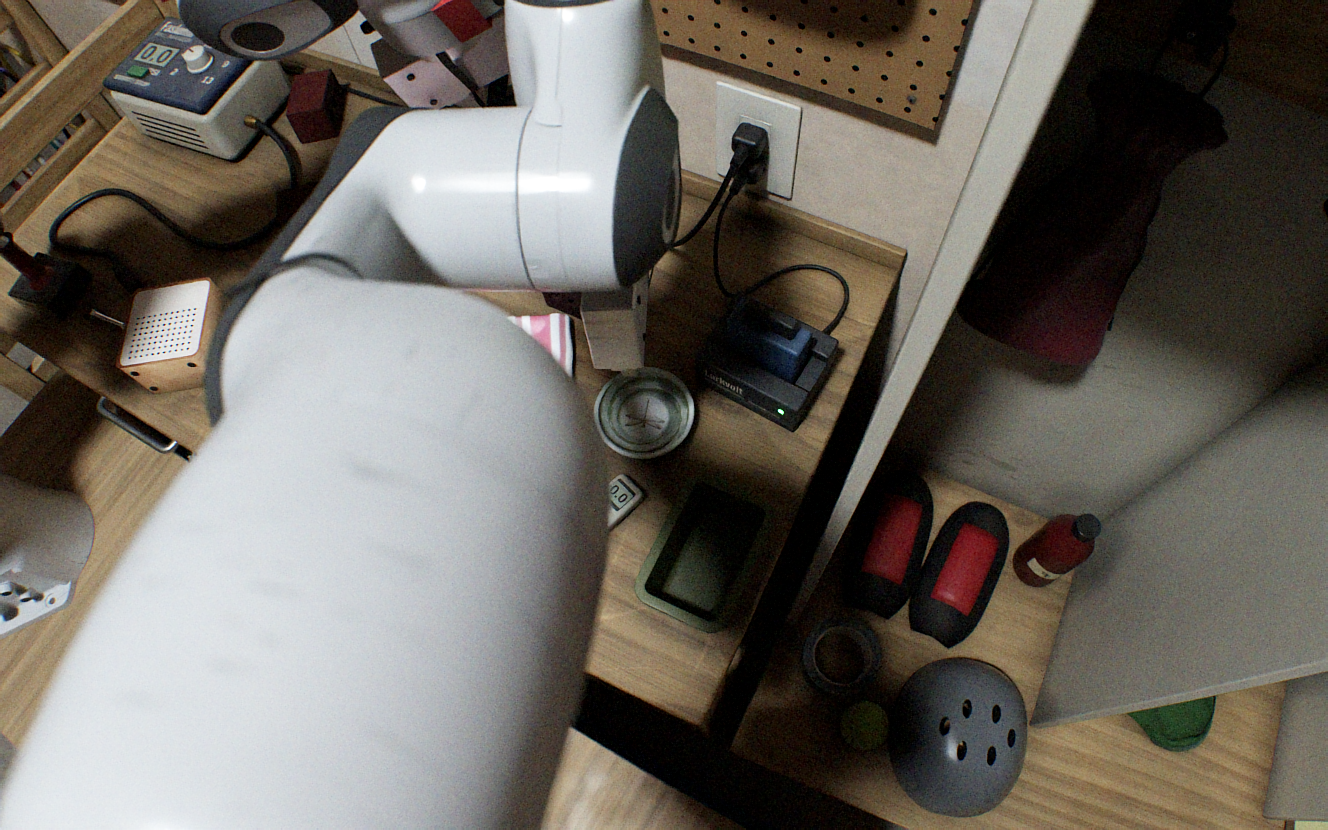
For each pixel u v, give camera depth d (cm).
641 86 40.5
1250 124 53.0
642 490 75.0
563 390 20.7
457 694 13.2
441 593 14.0
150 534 13.9
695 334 82.7
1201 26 43.6
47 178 141.6
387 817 11.2
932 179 74.4
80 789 9.9
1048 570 107.4
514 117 37.8
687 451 76.8
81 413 92.9
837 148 76.5
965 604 110.0
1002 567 115.4
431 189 36.5
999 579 115.8
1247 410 78.7
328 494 14.2
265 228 88.3
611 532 73.1
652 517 73.8
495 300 84.5
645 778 75.5
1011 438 105.0
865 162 76.5
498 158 36.5
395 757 11.8
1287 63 46.6
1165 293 70.9
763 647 154.5
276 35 45.7
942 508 120.9
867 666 106.1
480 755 13.1
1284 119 51.4
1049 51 23.9
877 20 59.7
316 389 16.7
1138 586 89.8
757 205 87.4
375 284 23.2
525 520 16.6
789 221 87.4
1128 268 62.5
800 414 75.6
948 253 34.1
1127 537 100.0
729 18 65.7
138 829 9.6
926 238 81.7
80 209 91.2
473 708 13.3
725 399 79.3
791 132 76.6
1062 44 23.5
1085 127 60.3
